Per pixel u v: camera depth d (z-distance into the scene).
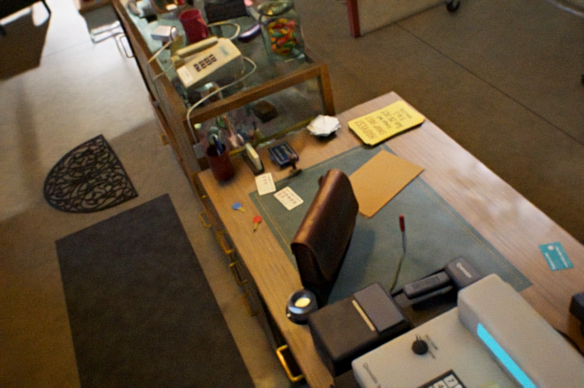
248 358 2.239
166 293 2.552
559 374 0.939
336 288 1.460
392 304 1.238
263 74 3.803
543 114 2.993
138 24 4.759
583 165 2.674
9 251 2.957
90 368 2.332
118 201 3.097
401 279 1.444
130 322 2.469
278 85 1.881
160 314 2.472
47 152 3.579
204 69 1.926
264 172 1.850
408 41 3.780
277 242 1.614
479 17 3.843
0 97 4.240
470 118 3.077
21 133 3.805
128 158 3.375
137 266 2.707
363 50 3.799
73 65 4.414
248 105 2.463
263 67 3.871
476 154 2.861
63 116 3.870
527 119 2.987
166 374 2.247
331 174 1.495
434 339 1.121
